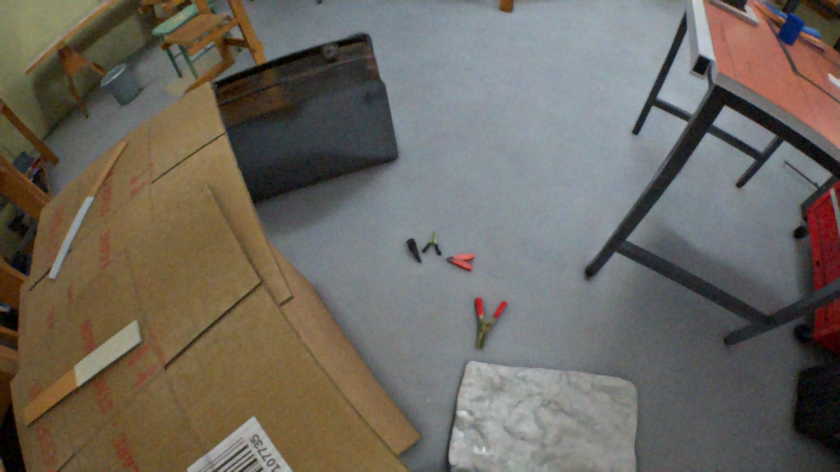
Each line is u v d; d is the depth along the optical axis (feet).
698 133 1.551
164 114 1.657
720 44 1.375
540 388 2.741
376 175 4.193
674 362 2.790
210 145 1.426
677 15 7.128
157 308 0.949
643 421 2.541
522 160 4.210
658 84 3.603
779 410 2.289
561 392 2.722
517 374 2.813
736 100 1.260
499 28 6.176
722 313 2.980
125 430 0.727
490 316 3.205
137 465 0.675
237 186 1.268
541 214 3.776
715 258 3.333
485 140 4.421
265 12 7.897
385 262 3.562
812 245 2.839
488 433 2.589
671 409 2.555
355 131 3.675
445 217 3.816
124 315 0.930
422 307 3.288
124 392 0.792
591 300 3.216
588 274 3.354
